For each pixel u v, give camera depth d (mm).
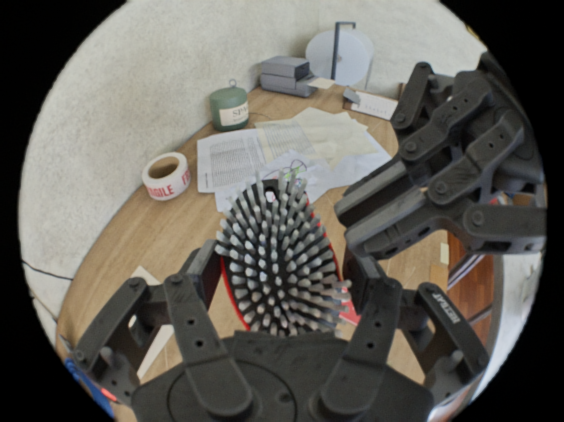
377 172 101
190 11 395
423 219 80
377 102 820
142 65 380
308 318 122
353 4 1041
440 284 359
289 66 728
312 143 605
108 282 351
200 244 415
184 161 491
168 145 588
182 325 59
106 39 221
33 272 198
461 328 57
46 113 164
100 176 399
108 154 403
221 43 593
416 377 256
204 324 61
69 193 320
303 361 57
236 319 333
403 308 83
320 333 68
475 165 64
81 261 383
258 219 132
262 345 62
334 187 507
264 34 782
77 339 253
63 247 321
